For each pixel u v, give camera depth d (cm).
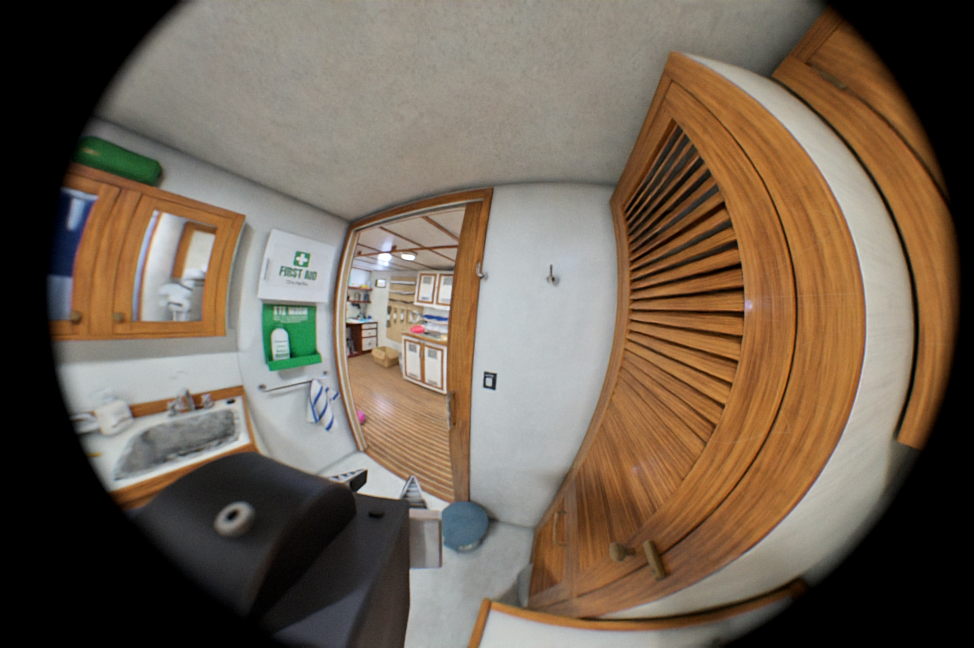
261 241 34.0
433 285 244.3
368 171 42.5
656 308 23.1
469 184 58.0
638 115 17.9
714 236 10.7
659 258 31.2
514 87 18.0
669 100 7.9
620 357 34.5
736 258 7.8
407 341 220.2
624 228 37.2
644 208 41.4
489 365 50.8
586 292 46.3
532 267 51.1
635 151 22.3
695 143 8.3
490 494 41.6
